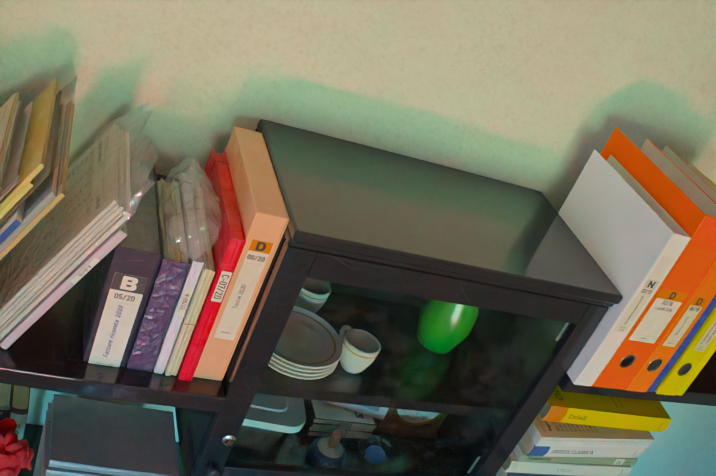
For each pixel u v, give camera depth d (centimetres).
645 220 123.3
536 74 135.0
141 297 105.6
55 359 107.3
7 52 110.2
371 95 129.6
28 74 112.9
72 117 110.2
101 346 108.5
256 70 122.2
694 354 135.8
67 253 99.4
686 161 154.9
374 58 126.0
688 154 154.0
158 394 111.2
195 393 113.2
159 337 109.9
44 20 109.2
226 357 115.1
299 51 122.2
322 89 126.9
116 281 103.1
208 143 127.1
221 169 118.1
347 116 130.7
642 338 129.4
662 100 144.9
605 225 131.7
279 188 110.5
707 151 154.9
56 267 100.0
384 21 122.9
